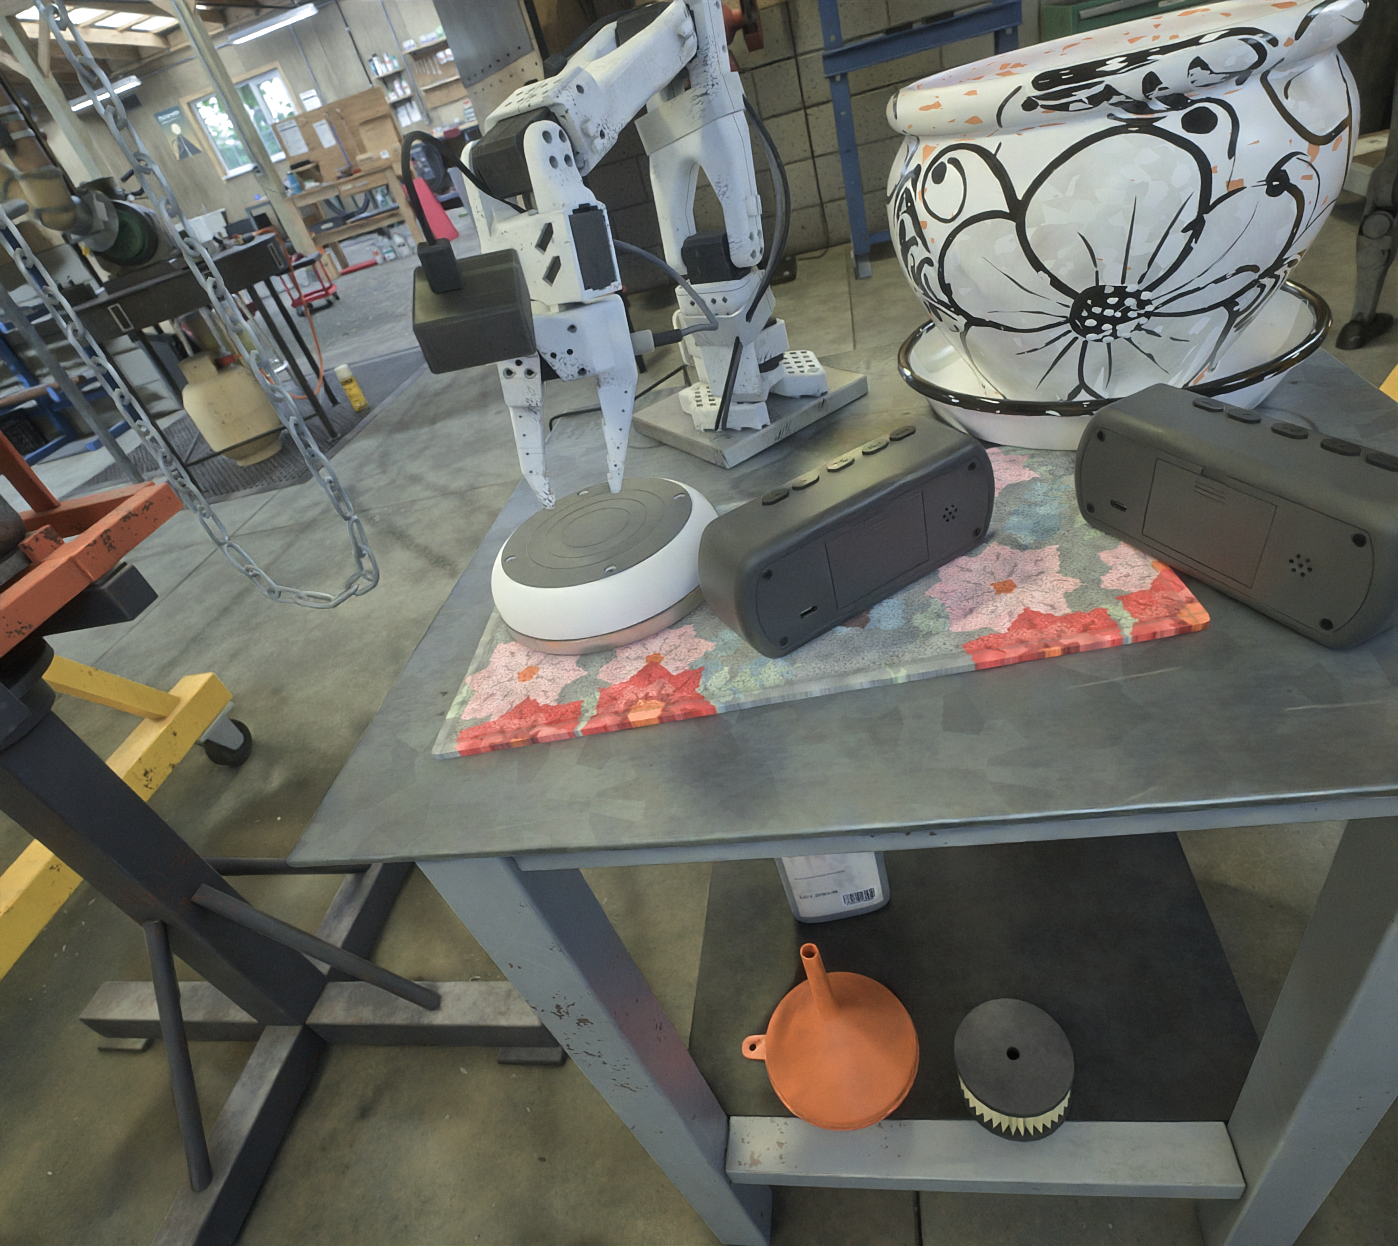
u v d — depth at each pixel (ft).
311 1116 3.271
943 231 1.336
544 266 1.182
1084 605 1.134
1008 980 2.366
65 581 2.195
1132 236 1.175
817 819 0.978
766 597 1.124
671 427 1.956
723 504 1.679
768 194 12.093
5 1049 3.953
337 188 24.651
